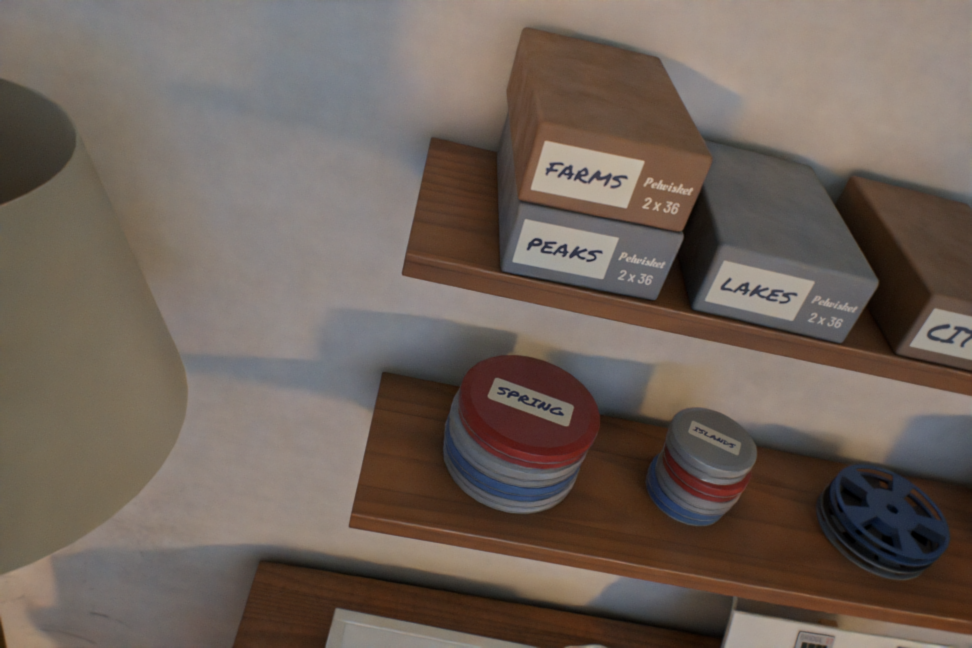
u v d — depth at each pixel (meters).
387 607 1.147
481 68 0.759
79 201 0.593
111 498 0.651
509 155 0.684
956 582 0.899
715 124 0.784
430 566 1.185
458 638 1.071
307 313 0.928
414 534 0.799
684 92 0.767
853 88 0.760
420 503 0.813
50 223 0.564
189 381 0.992
